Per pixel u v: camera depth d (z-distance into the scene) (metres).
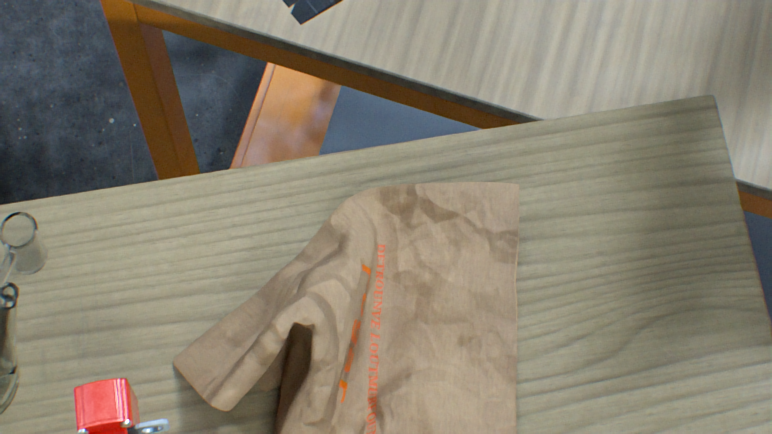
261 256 0.971
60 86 2.102
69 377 0.941
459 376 0.933
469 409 0.919
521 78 1.230
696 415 0.927
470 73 1.232
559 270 0.965
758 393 0.932
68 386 0.939
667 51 1.238
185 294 0.961
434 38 1.245
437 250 0.963
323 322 0.870
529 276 0.964
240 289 0.962
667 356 0.942
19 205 0.987
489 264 0.953
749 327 0.949
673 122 1.005
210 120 2.079
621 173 0.991
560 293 0.959
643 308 0.954
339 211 0.967
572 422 0.926
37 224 0.981
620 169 0.992
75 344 0.949
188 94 2.095
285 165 0.996
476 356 0.941
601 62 1.235
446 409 0.911
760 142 1.205
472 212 0.961
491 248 0.956
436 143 1.001
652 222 0.977
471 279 0.949
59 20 2.143
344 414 0.918
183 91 2.097
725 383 0.935
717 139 1.000
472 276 0.949
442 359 0.940
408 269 0.962
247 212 0.983
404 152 0.998
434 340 0.943
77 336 0.951
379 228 0.972
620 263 0.966
